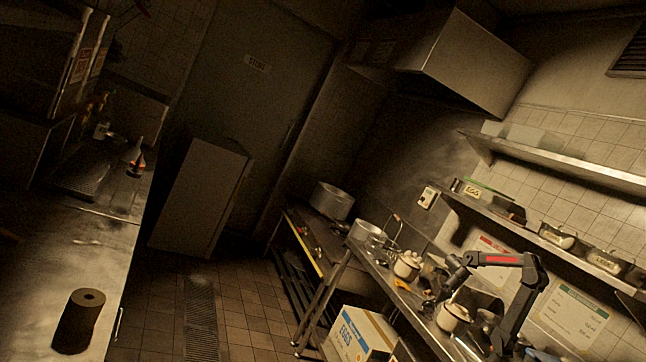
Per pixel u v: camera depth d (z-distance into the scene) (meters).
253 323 2.479
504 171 2.218
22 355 0.663
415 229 2.633
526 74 2.302
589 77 1.999
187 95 3.246
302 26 3.355
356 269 2.379
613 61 1.892
